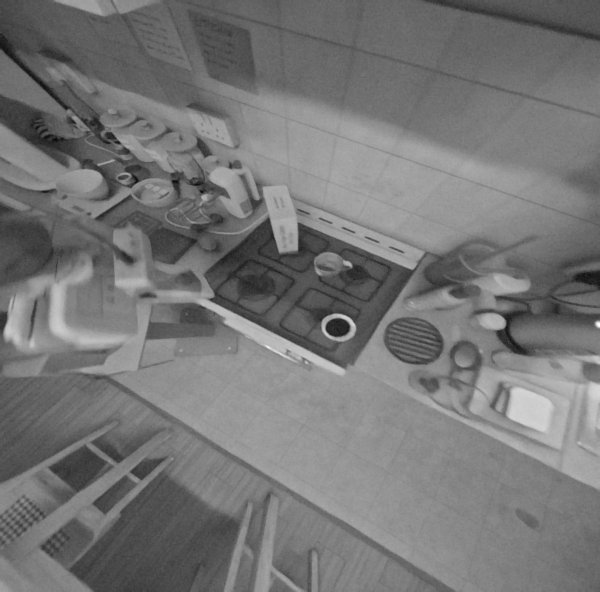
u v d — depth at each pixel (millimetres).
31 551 565
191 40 421
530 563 1044
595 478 476
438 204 511
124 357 608
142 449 996
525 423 478
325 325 547
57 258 197
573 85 261
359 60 332
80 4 201
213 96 521
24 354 430
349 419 1257
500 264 519
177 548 1017
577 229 417
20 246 136
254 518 1070
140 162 812
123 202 732
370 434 1231
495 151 360
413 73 317
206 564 1000
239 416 1241
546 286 598
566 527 1103
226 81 466
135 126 662
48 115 809
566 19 227
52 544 703
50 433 1174
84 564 985
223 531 1047
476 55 274
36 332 153
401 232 671
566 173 344
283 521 1069
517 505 1130
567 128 297
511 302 587
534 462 1208
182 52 451
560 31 234
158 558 1002
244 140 612
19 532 711
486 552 1054
